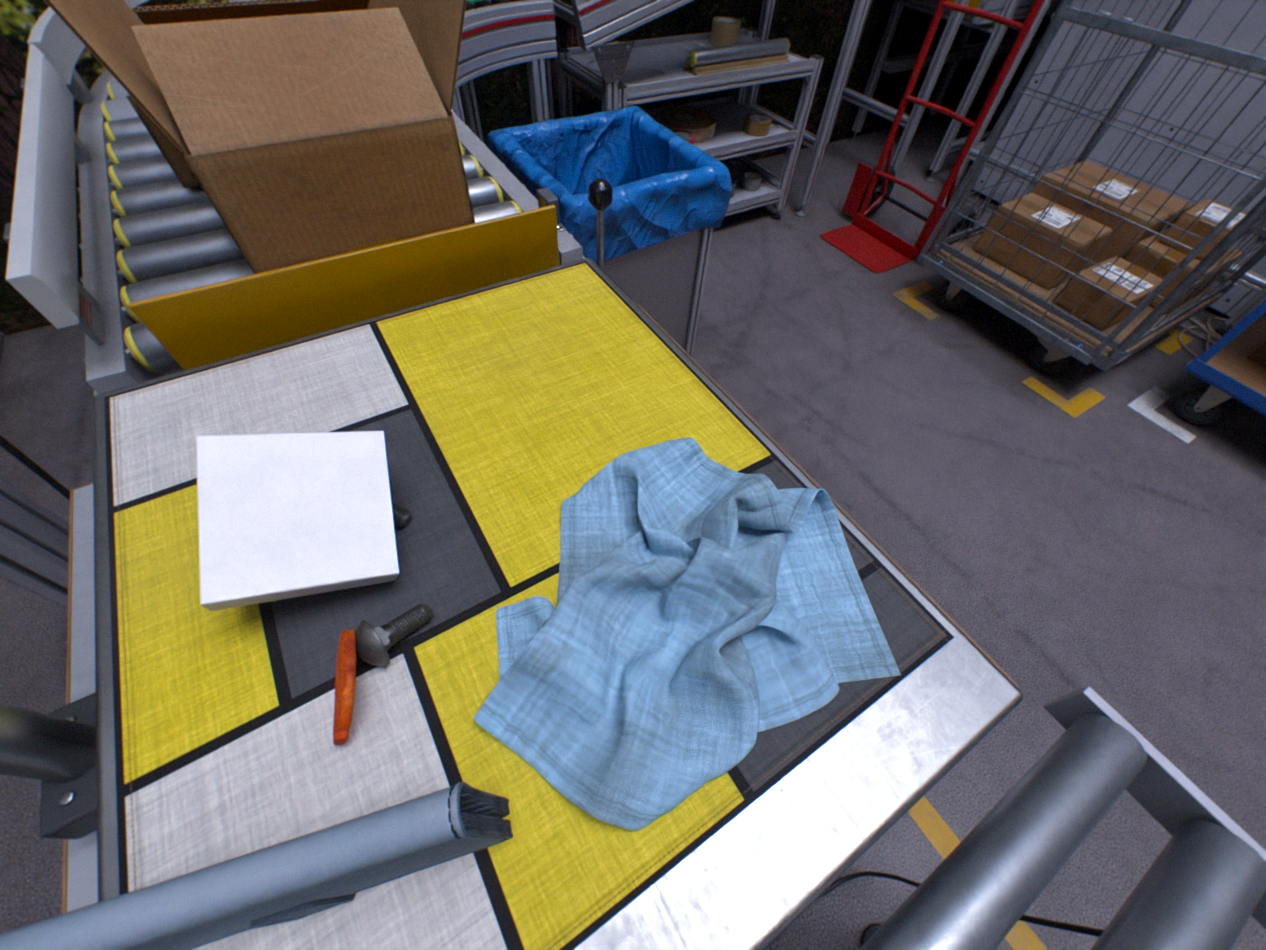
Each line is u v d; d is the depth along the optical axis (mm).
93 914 178
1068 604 1308
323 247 509
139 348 500
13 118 1399
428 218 543
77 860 339
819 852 281
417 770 293
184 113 414
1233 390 1572
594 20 1455
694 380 504
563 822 282
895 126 2122
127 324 542
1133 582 1357
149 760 289
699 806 290
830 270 2207
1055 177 1915
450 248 572
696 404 484
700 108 2158
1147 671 1214
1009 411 1731
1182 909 278
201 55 424
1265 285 1914
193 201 671
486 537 386
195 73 421
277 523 312
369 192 497
